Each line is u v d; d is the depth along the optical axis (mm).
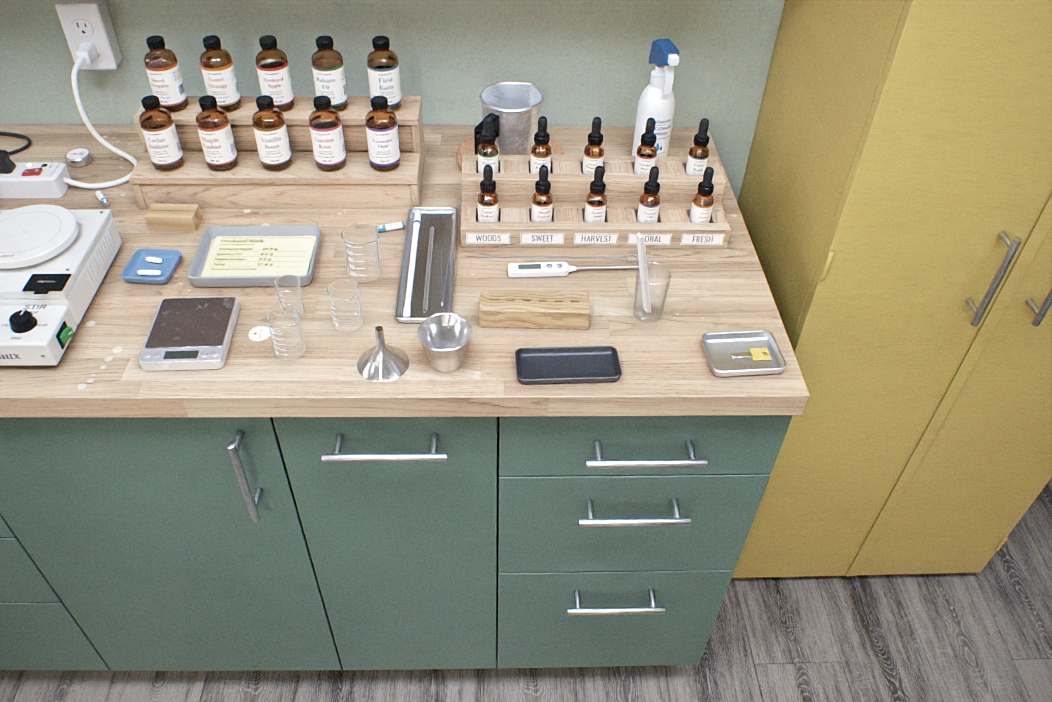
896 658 1754
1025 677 1726
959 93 1052
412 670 1711
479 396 1047
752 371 1076
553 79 1492
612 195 1299
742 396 1060
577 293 1148
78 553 1303
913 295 1289
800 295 1339
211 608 1429
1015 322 1335
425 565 1350
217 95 1290
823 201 1243
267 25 1407
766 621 1811
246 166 1312
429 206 1348
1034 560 1937
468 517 1261
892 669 1735
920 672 1731
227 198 1317
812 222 1287
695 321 1161
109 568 1335
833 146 1205
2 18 1380
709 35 1443
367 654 1559
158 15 1388
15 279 1078
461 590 1407
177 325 1100
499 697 1675
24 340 1027
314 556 1324
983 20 986
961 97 1056
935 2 970
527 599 1434
